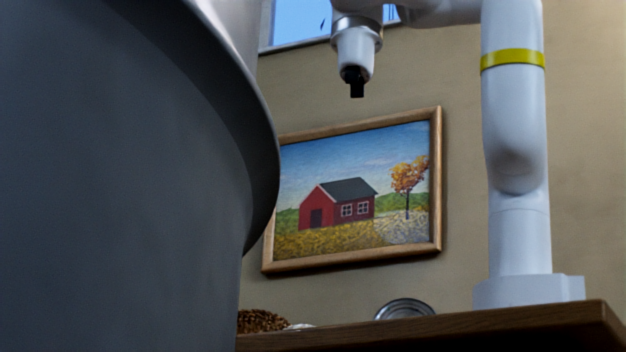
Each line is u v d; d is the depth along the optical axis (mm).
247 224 580
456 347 1389
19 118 376
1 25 379
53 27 397
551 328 1309
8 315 356
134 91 430
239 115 503
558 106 2373
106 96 414
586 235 2237
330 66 2677
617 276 2178
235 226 528
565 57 2411
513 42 1511
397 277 2382
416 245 2365
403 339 1383
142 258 420
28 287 365
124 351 401
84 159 398
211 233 483
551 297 1438
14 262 362
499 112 1477
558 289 1440
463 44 2537
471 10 1683
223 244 501
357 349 1418
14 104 376
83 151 398
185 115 464
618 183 2250
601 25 2403
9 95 375
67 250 382
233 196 522
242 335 1486
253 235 629
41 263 371
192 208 463
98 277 394
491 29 1532
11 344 355
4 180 366
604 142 2297
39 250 372
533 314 1322
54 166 384
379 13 1717
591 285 2193
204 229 474
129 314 407
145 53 437
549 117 2372
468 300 2292
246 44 556
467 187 2392
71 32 404
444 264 2346
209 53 464
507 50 1506
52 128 387
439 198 2385
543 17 2473
